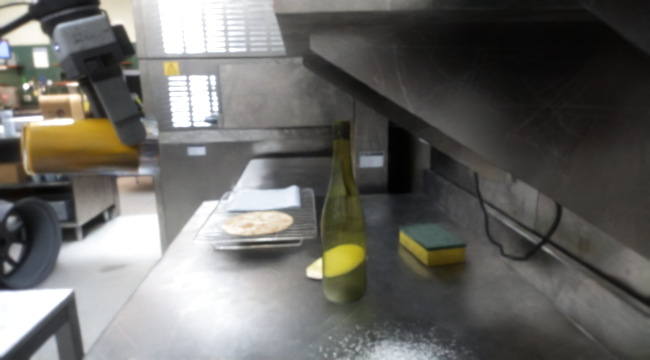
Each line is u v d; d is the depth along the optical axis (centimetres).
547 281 68.4
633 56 42.2
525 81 42.2
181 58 219.1
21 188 380.4
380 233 99.3
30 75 718.7
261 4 211.2
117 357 56.9
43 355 204.9
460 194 103.1
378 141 137.8
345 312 65.9
